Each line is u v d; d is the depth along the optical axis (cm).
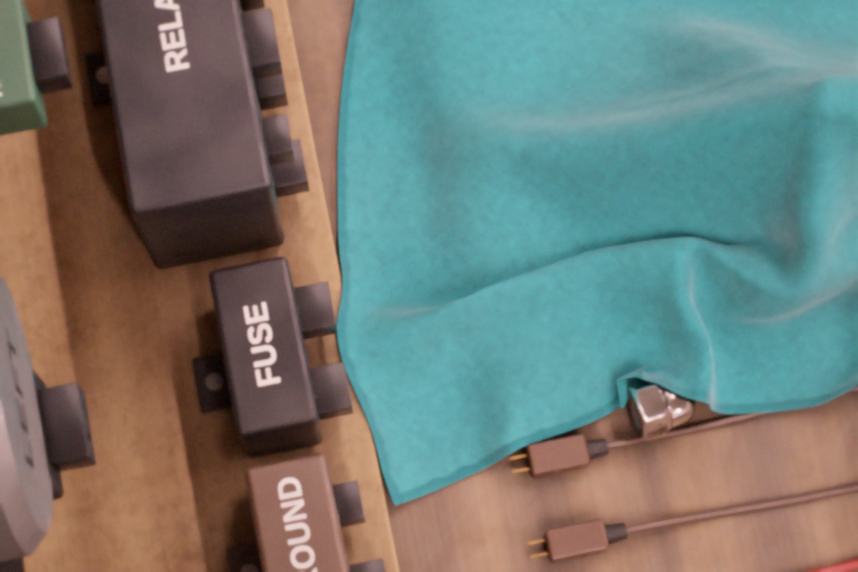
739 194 88.8
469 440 90.5
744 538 89.7
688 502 90.1
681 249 89.4
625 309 90.9
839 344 91.9
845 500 90.2
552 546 88.4
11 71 78.9
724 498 90.2
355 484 86.0
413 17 94.7
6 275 91.1
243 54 84.6
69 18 94.3
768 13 95.5
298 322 85.2
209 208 84.1
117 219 91.8
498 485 90.2
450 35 94.0
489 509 89.9
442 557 89.3
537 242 91.7
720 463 90.6
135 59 84.5
